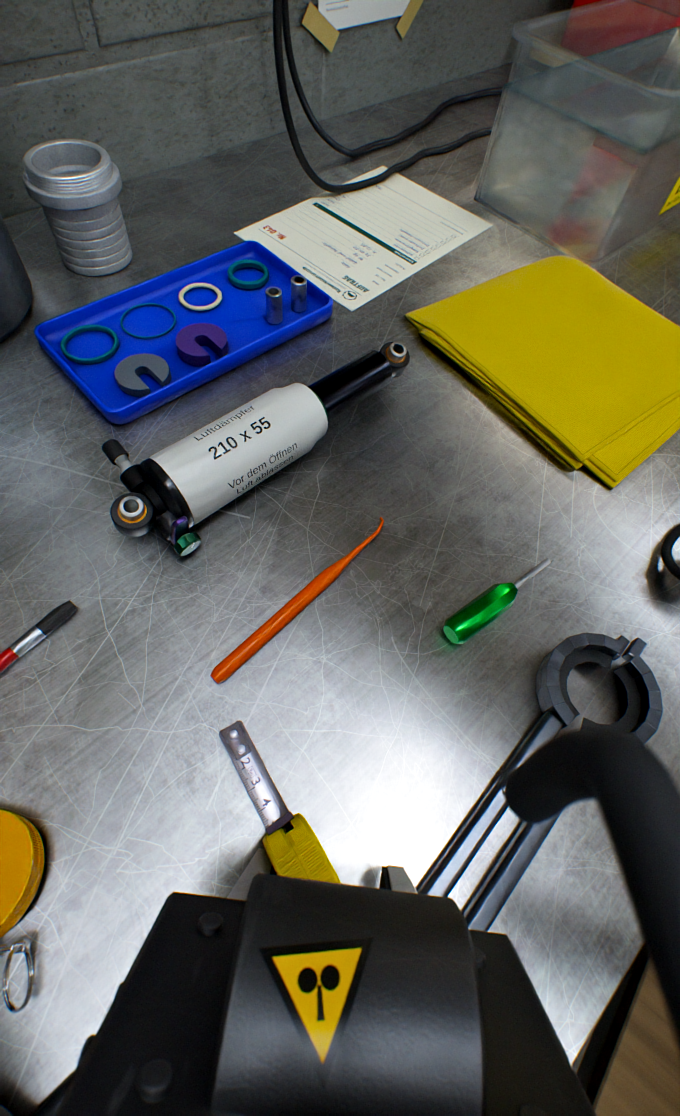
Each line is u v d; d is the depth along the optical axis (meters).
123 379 0.378
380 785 0.264
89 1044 0.105
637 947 0.239
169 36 0.485
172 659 0.288
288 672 0.290
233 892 0.183
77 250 0.432
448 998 0.101
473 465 0.378
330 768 0.266
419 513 0.352
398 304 0.468
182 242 0.488
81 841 0.242
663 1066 0.363
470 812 0.261
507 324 0.449
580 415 0.398
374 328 0.448
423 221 0.541
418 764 0.271
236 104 0.564
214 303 0.436
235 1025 0.095
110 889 0.233
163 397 0.374
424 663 0.299
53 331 0.402
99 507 0.334
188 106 0.533
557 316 0.461
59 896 0.230
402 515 0.350
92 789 0.253
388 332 0.446
